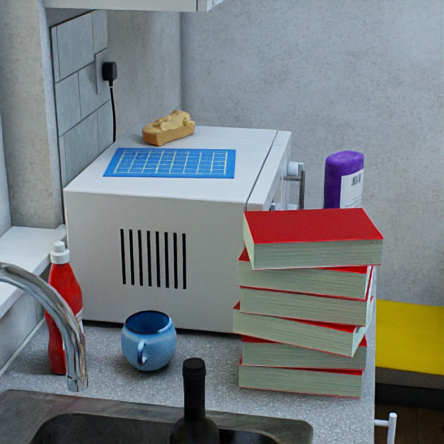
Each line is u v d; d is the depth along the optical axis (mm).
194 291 1460
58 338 1349
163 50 2331
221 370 1388
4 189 1566
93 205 1433
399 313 2507
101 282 1486
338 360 1305
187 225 1416
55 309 926
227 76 2553
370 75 2477
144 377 1366
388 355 2286
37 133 1530
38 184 1568
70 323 933
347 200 1686
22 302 1451
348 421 1256
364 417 1266
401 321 2463
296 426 1239
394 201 2607
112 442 1279
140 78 2117
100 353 1437
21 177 1568
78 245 1467
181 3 1419
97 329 1516
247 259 1268
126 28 1967
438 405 2839
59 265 1323
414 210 2606
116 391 1327
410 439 2689
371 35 2434
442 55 2420
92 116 1752
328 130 2560
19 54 1479
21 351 1441
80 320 1382
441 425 2762
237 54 2523
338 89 2508
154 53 2237
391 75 2466
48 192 1570
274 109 2565
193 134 1760
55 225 1596
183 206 1404
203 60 2548
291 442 1203
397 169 2567
